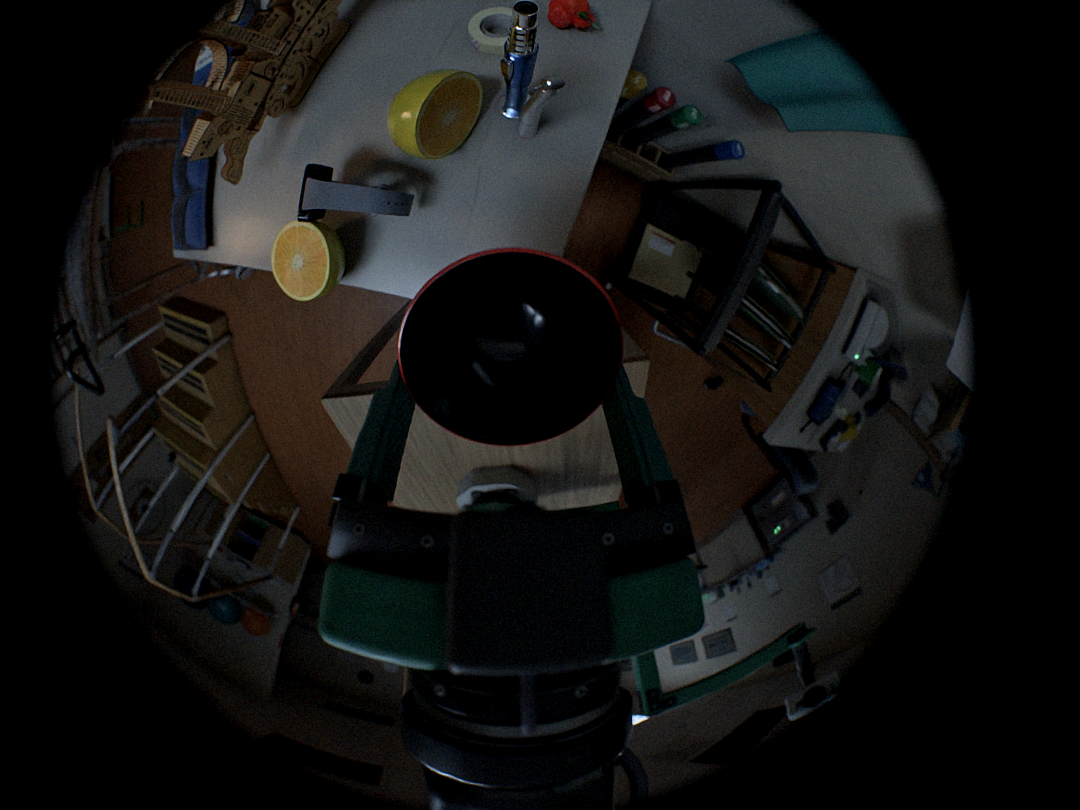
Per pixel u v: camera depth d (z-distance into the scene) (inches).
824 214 10.50
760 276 14.98
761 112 6.31
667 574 2.10
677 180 26.46
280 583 75.86
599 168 31.68
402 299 42.05
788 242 21.23
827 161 5.65
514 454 19.35
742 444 68.05
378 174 7.78
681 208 30.92
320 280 7.87
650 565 2.22
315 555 132.74
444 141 6.44
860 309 12.11
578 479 21.46
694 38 4.11
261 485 59.65
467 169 8.00
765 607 63.00
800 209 13.07
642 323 45.22
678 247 33.92
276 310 41.09
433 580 2.12
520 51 3.23
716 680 5.13
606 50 5.04
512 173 8.14
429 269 9.98
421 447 18.88
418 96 4.33
